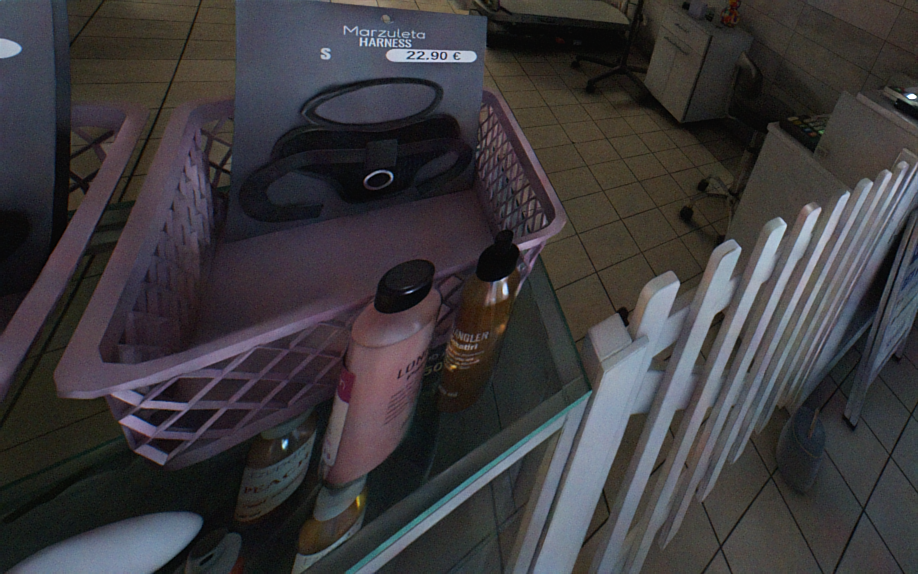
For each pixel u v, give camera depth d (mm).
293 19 471
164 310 368
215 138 481
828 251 944
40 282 314
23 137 400
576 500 531
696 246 1870
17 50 391
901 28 2124
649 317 486
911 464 1412
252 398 382
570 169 2047
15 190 404
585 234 1724
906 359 1755
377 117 532
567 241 1666
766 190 1464
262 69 465
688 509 1114
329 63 495
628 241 1764
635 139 2480
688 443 805
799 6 2583
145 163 1513
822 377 1510
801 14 2571
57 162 433
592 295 1500
